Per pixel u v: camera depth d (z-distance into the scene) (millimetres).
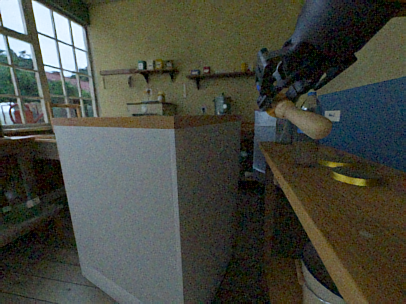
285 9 2041
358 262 157
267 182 815
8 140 1265
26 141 1401
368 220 218
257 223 1532
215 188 819
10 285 1004
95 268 955
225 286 977
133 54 2470
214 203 823
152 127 560
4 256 1216
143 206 657
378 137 418
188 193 618
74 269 1102
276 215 1648
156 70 2289
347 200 268
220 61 2282
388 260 159
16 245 1319
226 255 1039
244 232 1419
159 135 553
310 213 235
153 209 633
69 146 839
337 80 1258
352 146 509
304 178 362
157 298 727
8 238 1077
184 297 653
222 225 939
